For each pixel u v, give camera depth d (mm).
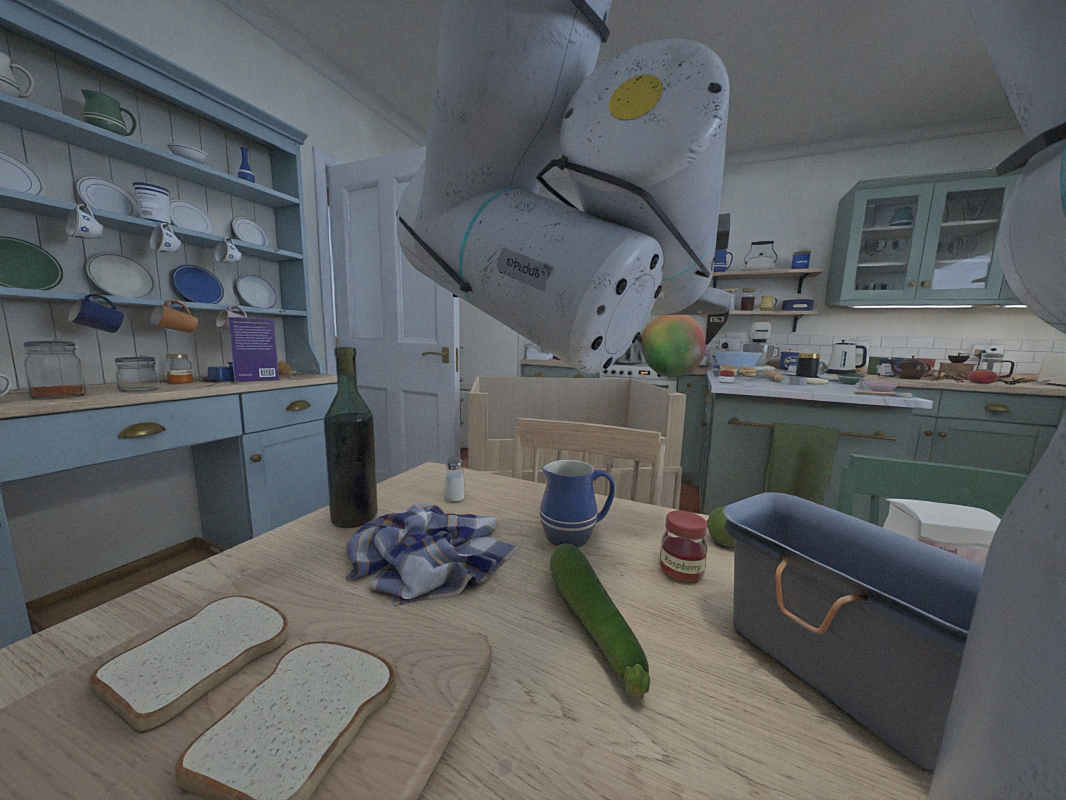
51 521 1255
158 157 1310
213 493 1578
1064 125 96
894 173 2531
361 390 2214
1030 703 76
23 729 265
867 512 1496
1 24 1073
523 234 231
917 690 269
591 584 413
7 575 953
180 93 1327
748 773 272
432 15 1689
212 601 400
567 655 371
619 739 293
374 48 1894
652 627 410
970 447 2123
